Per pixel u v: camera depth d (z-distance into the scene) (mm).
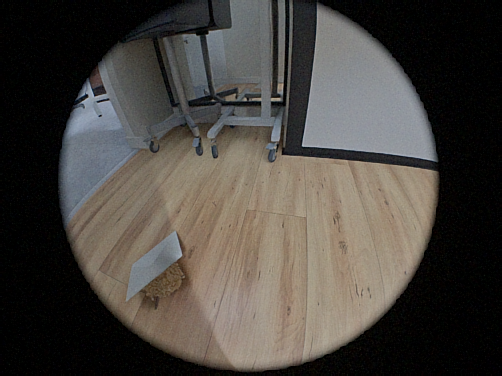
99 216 561
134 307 343
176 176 704
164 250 402
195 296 367
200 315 336
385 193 554
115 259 437
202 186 647
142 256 445
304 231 476
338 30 430
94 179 736
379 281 352
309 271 394
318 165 695
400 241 418
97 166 822
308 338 290
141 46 740
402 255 387
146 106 863
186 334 307
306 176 650
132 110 778
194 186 650
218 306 350
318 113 625
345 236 453
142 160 822
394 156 654
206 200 591
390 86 493
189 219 535
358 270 380
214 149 741
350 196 559
